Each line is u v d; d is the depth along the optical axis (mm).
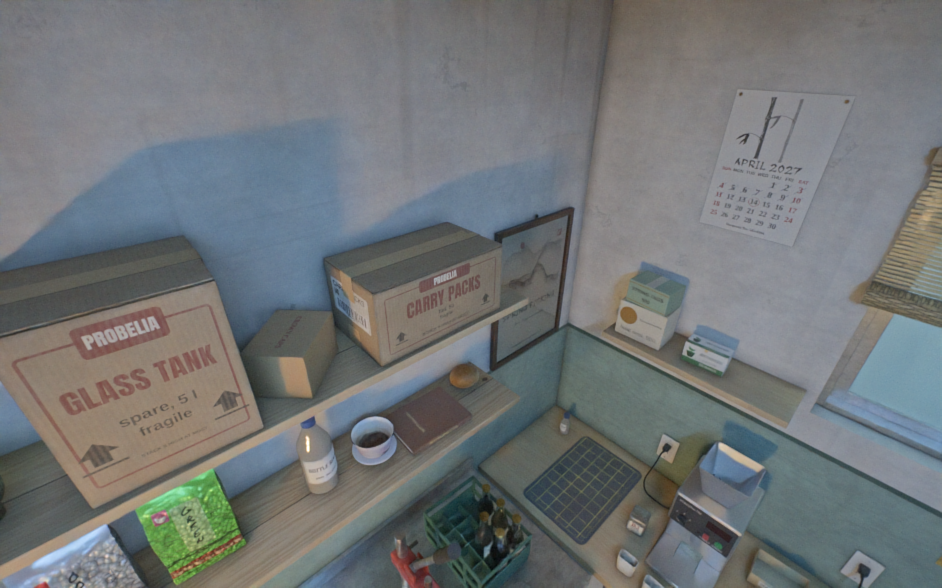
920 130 932
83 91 598
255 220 824
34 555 563
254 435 732
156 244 690
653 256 1498
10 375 490
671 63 1247
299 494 1032
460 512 1575
